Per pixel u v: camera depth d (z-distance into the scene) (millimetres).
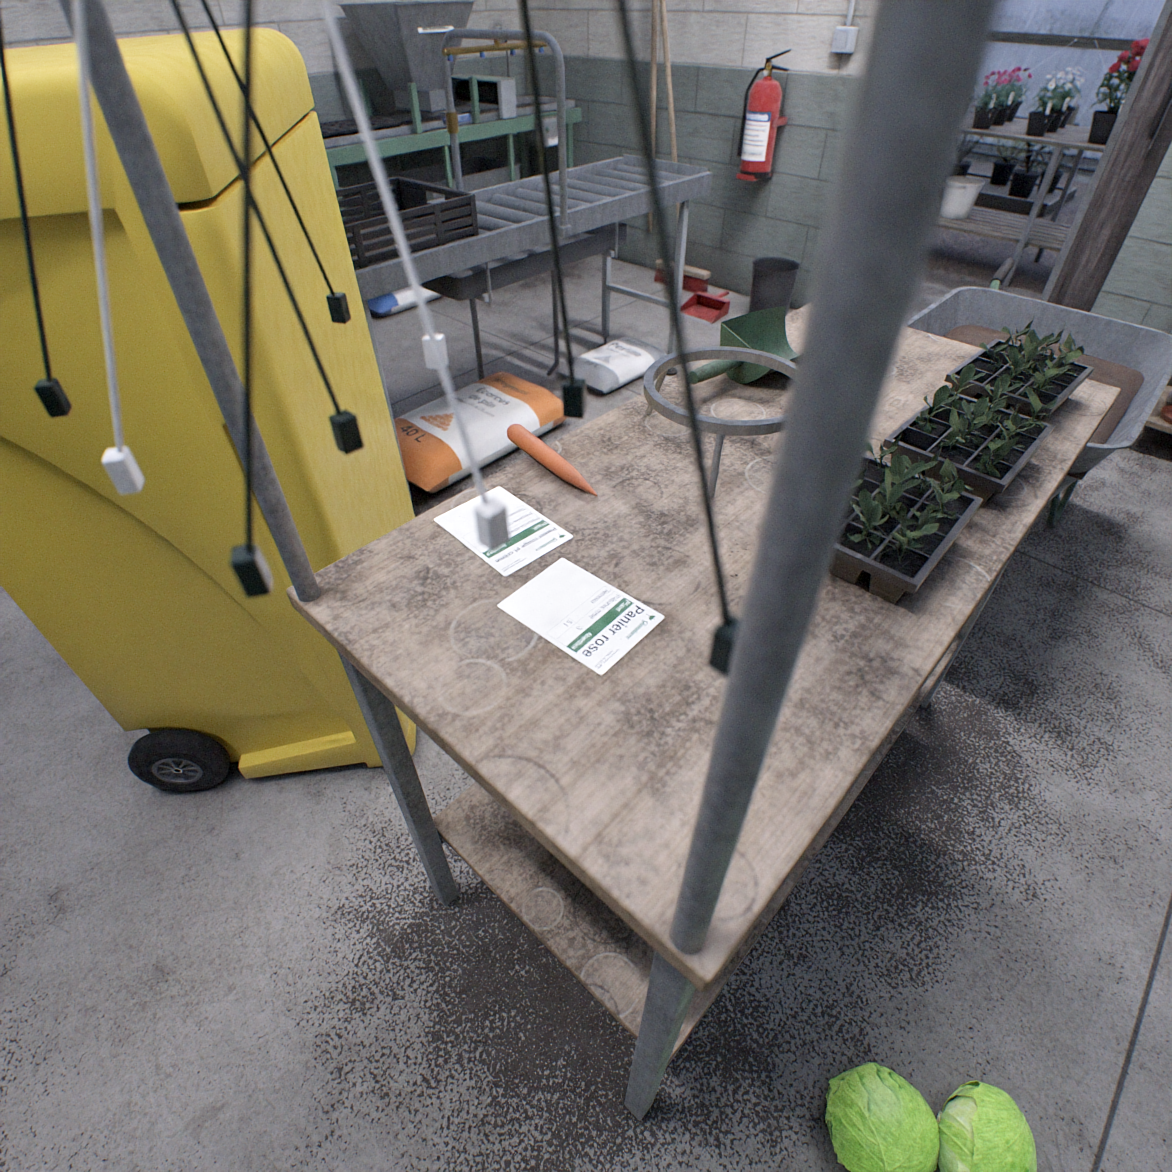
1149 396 1574
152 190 450
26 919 1278
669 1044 725
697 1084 1082
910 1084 999
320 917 1286
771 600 225
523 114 3565
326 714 1421
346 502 1195
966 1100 960
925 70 125
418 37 2971
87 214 736
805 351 173
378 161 263
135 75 658
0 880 1335
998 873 1333
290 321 984
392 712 892
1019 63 6382
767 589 224
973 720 1610
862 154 139
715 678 639
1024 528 805
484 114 3399
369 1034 1139
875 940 1244
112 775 1519
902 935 1249
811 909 1289
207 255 772
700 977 450
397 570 759
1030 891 1304
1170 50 2275
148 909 1295
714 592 727
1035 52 6307
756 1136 1030
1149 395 1585
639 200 2313
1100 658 1750
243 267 234
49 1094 1068
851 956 1224
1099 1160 993
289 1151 1019
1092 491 2318
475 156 3873
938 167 136
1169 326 2538
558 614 703
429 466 2248
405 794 1007
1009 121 3829
